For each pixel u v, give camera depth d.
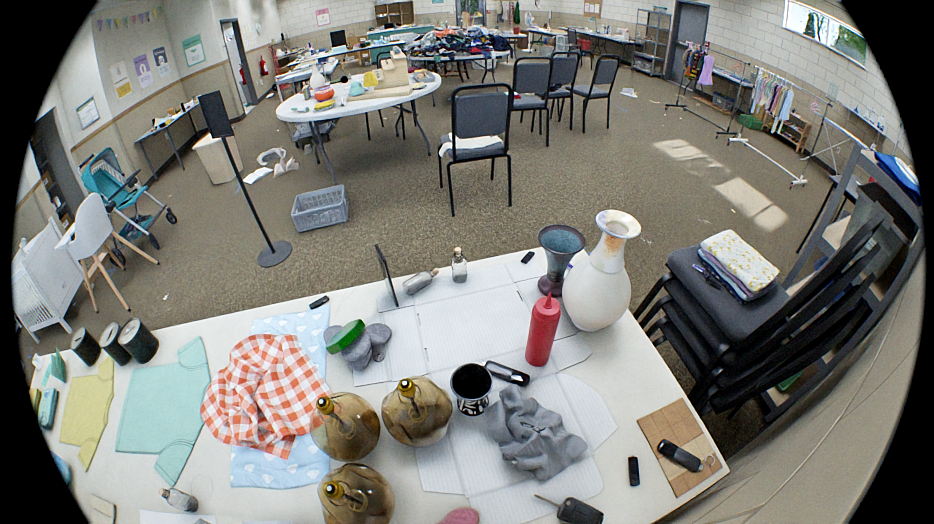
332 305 0.831
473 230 2.248
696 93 5.742
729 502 0.336
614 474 0.506
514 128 3.632
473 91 4.948
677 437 0.535
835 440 0.197
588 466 0.521
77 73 1.768
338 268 2.027
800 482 0.186
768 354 0.844
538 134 3.488
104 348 0.590
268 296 1.867
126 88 2.711
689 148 3.342
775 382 0.622
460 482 0.517
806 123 3.299
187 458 0.501
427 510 0.482
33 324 1.273
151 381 0.628
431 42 3.884
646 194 2.554
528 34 8.583
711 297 0.854
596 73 3.040
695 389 0.903
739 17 3.880
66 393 0.528
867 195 0.576
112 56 2.199
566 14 9.289
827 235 0.806
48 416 0.404
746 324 0.769
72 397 0.523
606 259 0.607
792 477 0.226
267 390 0.629
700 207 2.418
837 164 3.087
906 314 0.238
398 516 0.473
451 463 0.543
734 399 0.784
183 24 3.532
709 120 4.296
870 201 0.567
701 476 0.468
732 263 0.843
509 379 0.652
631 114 4.155
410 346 0.733
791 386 1.109
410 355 0.716
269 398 0.618
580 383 0.647
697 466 0.473
